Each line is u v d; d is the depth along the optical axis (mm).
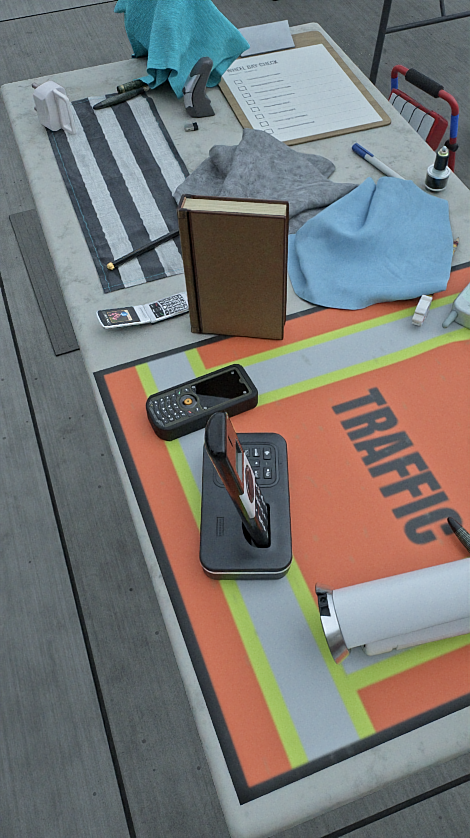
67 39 2804
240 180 962
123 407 791
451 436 759
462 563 572
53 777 1246
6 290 1973
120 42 2782
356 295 872
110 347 848
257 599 656
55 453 1649
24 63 2702
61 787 1237
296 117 1121
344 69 1204
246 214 711
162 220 983
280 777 568
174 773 1246
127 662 1361
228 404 762
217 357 831
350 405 786
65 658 1368
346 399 791
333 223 915
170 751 1267
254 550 651
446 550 681
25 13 2940
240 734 588
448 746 583
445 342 838
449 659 620
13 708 1316
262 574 649
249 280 777
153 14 1130
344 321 861
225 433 537
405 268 916
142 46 1213
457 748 584
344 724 591
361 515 705
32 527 1536
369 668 617
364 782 569
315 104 1142
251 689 609
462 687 606
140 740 1278
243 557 648
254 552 650
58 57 2723
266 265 757
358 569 671
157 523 705
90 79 1209
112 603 1431
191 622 644
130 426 775
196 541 692
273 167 984
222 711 599
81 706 1315
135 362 830
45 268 2013
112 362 834
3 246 2083
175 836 1189
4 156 2349
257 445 719
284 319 850
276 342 843
